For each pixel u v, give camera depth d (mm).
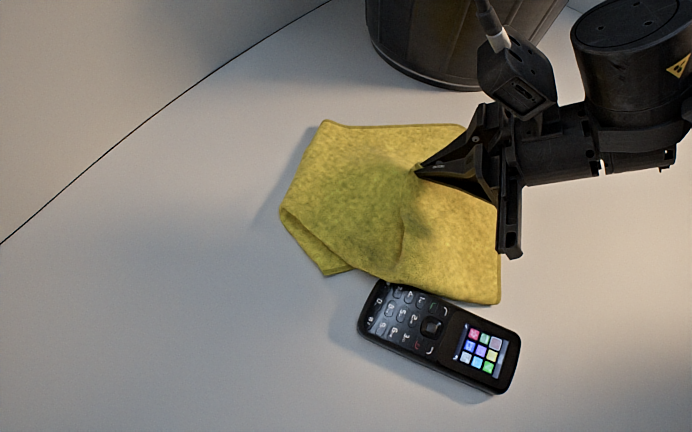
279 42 476
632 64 149
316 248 306
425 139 390
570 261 324
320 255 303
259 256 309
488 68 192
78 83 287
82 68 283
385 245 313
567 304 300
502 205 249
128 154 359
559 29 582
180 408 238
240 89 420
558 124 220
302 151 373
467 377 249
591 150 214
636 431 241
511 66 178
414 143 386
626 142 186
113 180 341
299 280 300
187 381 250
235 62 448
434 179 318
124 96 341
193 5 348
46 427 220
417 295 282
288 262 308
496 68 185
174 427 231
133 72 334
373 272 285
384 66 460
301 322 282
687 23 133
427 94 435
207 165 357
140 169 350
